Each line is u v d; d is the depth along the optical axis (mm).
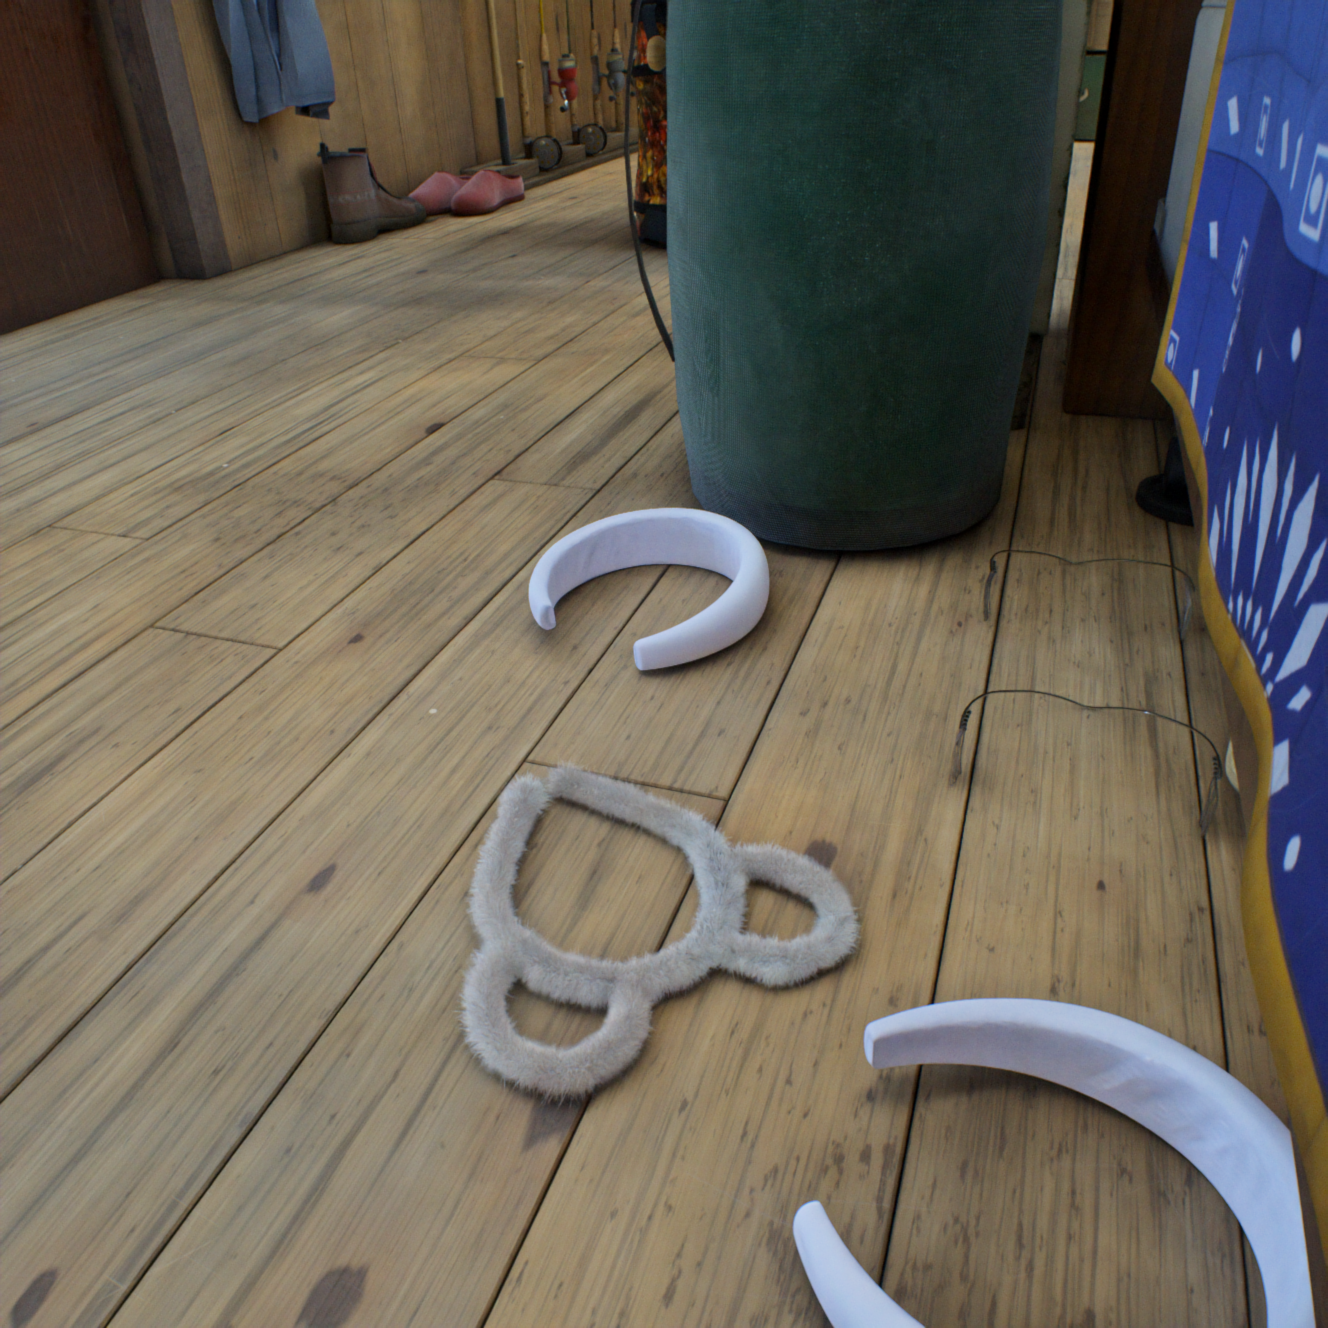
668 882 533
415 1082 437
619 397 1196
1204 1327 339
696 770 609
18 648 766
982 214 690
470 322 1523
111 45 1715
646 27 1743
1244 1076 420
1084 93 3072
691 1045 448
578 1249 374
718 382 804
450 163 2591
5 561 898
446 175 2437
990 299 726
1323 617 231
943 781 591
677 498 944
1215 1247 362
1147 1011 451
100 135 1736
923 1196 385
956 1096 420
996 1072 429
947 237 686
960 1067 432
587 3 3152
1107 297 1021
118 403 1275
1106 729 625
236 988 484
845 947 482
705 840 537
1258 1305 344
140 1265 373
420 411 1186
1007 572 800
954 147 660
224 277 1913
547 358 1344
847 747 622
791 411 766
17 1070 447
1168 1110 389
